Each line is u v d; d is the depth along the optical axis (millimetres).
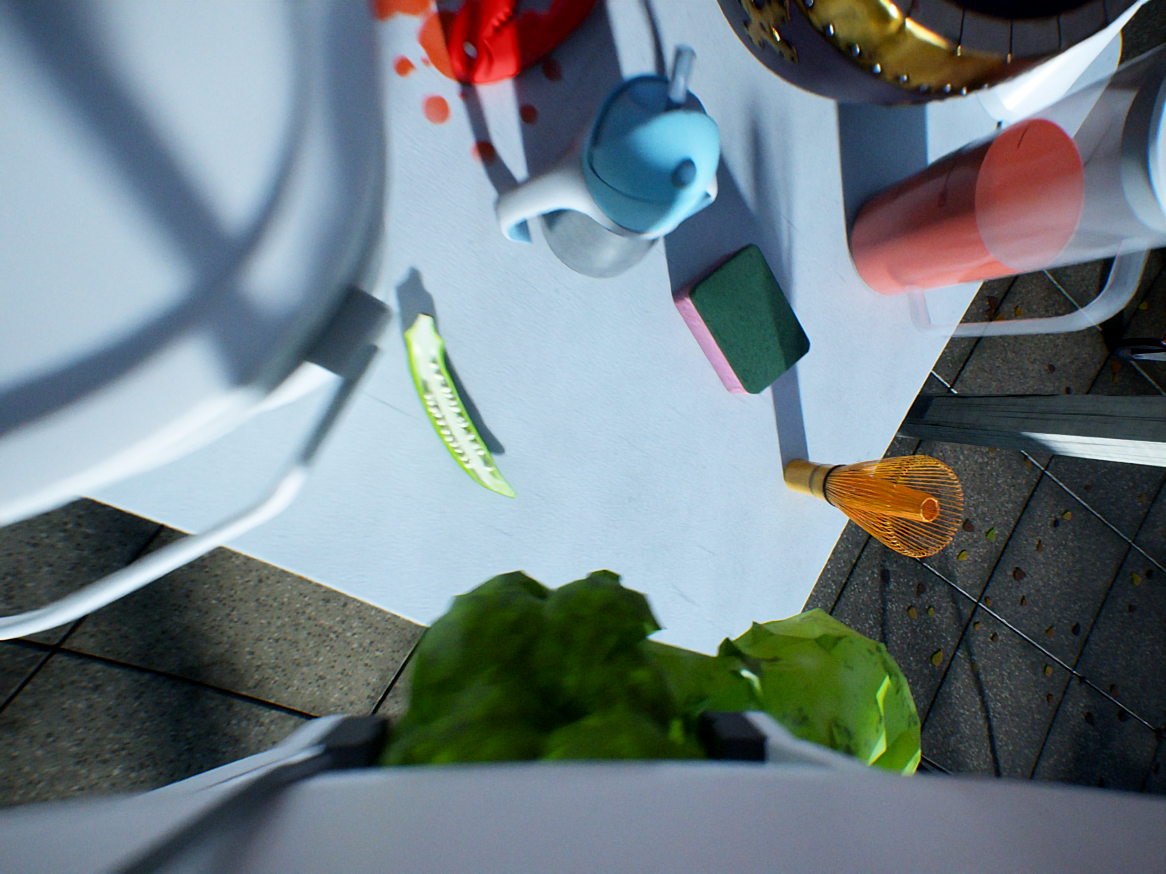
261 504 159
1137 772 1850
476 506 316
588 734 91
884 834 51
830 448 412
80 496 836
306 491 283
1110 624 1784
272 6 109
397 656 1007
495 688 104
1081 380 1672
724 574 384
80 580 844
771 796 55
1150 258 1729
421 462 303
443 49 294
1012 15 317
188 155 106
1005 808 59
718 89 356
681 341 359
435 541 308
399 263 292
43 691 843
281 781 53
